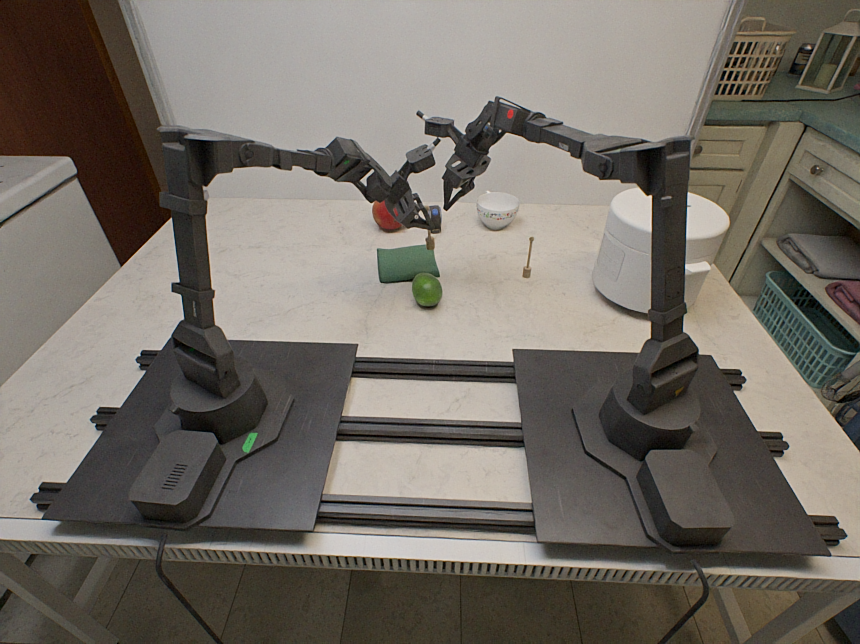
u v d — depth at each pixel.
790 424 0.815
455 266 1.204
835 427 0.810
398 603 1.255
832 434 0.799
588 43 1.196
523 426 0.767
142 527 0.678
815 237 1.771
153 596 1.268
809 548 0.615
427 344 0.975
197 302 0.643
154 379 0.849
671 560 0.642
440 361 0.893
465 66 1.243
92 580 1.095
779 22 1.992
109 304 1.081
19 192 1.245
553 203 1.478
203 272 0.628
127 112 2.420
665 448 0.686
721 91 1.722
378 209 1.291
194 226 0.594
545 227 1.363
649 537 0.622
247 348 0.912
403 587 1.285
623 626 1.213
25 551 0.691
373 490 0.719
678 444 0.680
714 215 0.950
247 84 1.297
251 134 1.384
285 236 1.324
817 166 1.541
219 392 0.700
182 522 0.633
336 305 1.078
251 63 1.263
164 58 1.265
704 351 0.958
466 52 1.222
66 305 1.414
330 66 1.258
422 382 0.892
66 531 0.673
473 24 1.182
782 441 0.751
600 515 0.650
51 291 1.359
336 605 1.251
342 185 1.472
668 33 1.175
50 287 1.355
